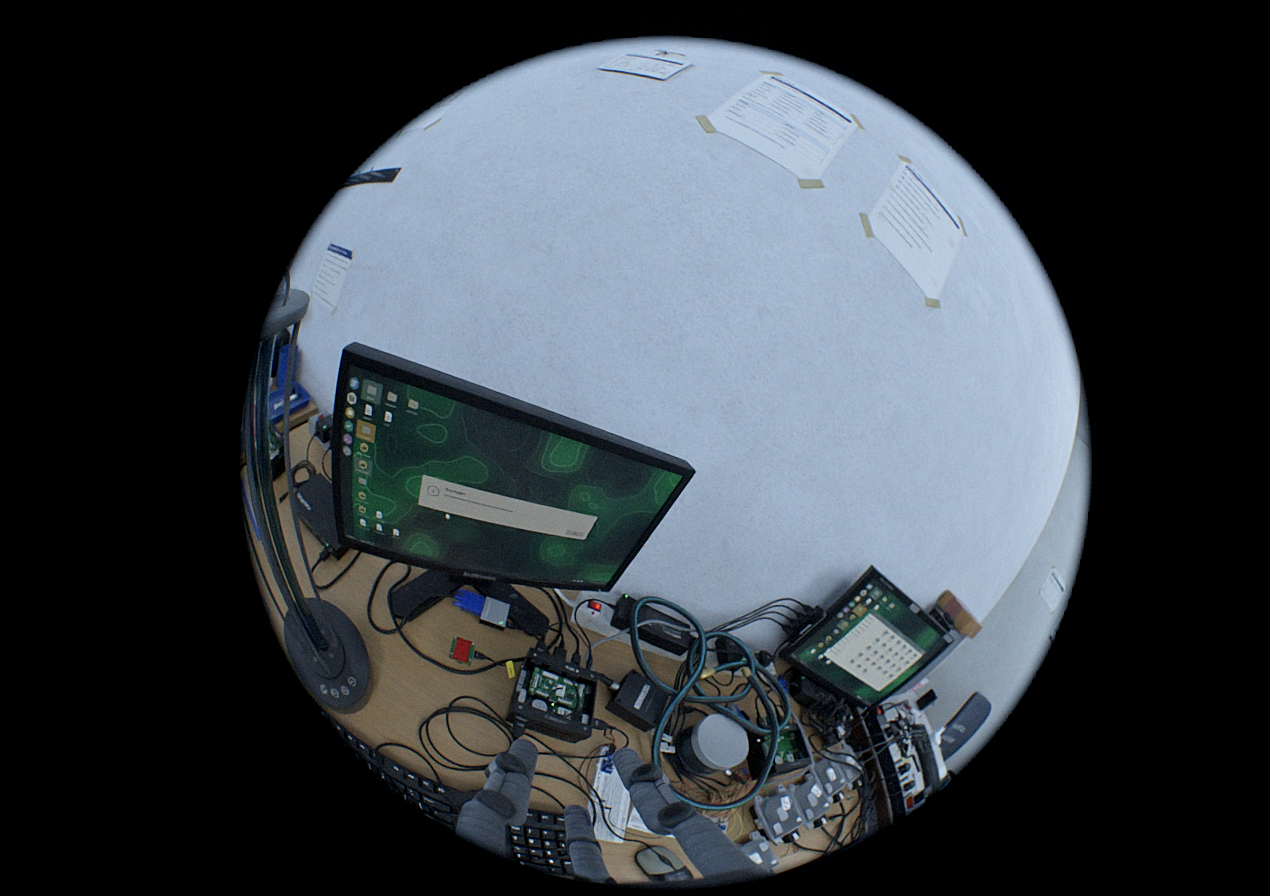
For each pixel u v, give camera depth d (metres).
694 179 0.344
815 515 0.558
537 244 0.377
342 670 0.156
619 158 0.325
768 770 0.328
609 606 0.531
